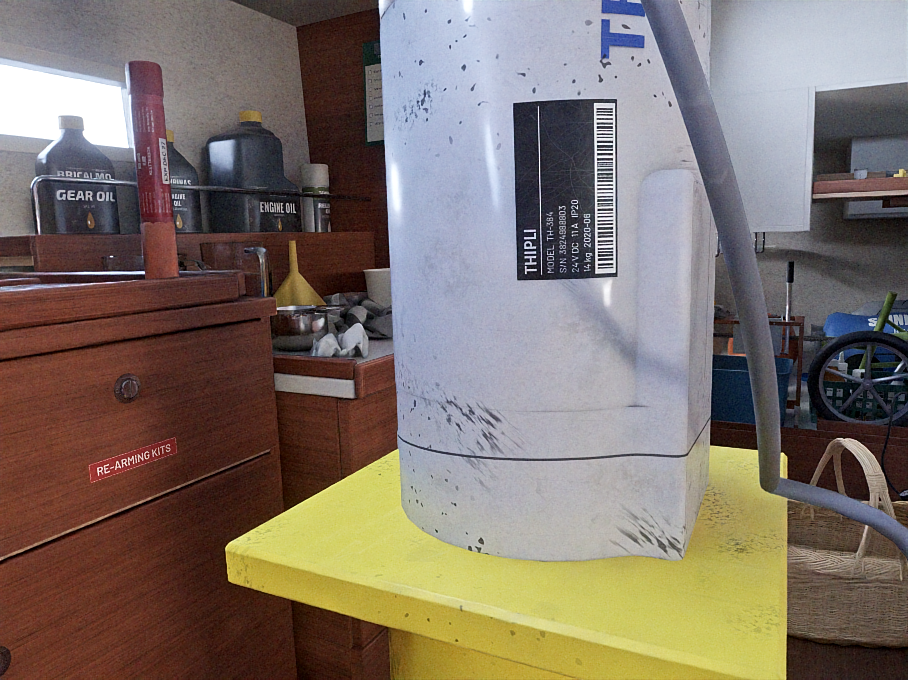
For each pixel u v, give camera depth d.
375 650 0.766
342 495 0.212
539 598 0.148
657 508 0.162
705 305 0.183
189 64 1.413
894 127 3.124
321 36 1.670
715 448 0.247
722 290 4.477
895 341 2.388
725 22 2.379
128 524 0.563
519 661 0.142
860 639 1.548
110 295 0.527
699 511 0.191
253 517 0.693
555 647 0.138
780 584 0.150
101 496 0.540
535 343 0.156
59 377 0.505
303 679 0.794
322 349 0.780
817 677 1.476
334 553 0.172
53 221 1.051
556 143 0.149
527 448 0.161
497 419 0.162
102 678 0.547
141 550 0.576
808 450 2.505
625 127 0.150
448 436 0.171
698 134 0.102
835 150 3.988
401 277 0.179
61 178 0.956
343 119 1.675
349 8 1.583
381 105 1.596
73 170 1.064
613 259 0.154
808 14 2.254
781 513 0.188
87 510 0.530
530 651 0.140
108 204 1.117
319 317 0.886
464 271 0.160
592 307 0.155
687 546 0.169
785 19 2.288
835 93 2.310
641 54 0.149
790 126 2.330
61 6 1.172
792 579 1.566
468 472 0.168
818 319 4.226
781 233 4.255
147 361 0.573
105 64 1.239
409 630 0.154
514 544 0.166
